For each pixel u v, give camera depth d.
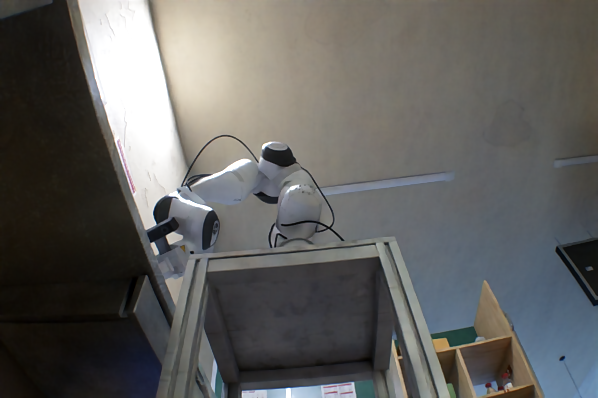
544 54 2.564
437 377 0.520
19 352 0.772
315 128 2.838
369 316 0.888
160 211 1.116
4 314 0.716
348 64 2.616
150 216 2.110
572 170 3.062
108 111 1.729
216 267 0.767
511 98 2.743
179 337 0.630
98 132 0.629
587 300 3.935
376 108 2.775
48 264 0.765
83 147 0.641
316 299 0.855
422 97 2.739
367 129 2.852
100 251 0.750
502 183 3.106
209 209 1.133
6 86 0.575
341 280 0.830
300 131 2.846
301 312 0.873
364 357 0.963
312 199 1.104
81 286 0.776
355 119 2.812
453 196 3.152
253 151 2.910
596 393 4.545
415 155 2.963
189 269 0.765
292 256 0.776
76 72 0.576
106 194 0.687
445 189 3.117
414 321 0.616
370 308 0.875
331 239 3.318
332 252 0.776
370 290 0.848
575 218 3.322
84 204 0.696
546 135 2.895
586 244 3.208
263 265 0.762
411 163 2.995
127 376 0.801
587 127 2.858
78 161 0.653
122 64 1.913
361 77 2.662
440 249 3.417
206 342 2.789
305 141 2.885
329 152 2.933
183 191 1.211
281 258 0.774
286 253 0.785
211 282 0.773
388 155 2.958
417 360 0.550
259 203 3.127
